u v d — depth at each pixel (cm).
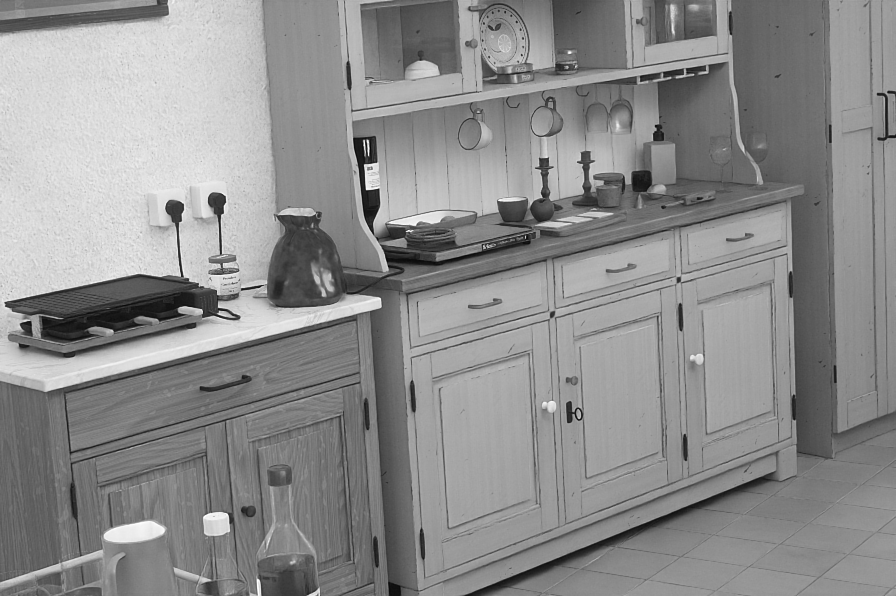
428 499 487.8
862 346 616.5
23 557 429.7
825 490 582.3
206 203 485.4
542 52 567.5
